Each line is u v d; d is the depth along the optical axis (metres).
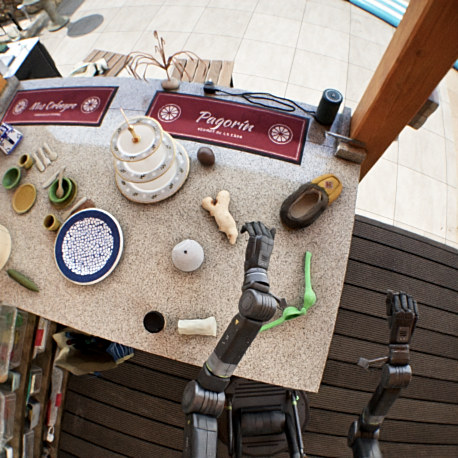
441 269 2.034
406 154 2.143
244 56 2.267
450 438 1.874
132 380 1.972
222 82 1.512
